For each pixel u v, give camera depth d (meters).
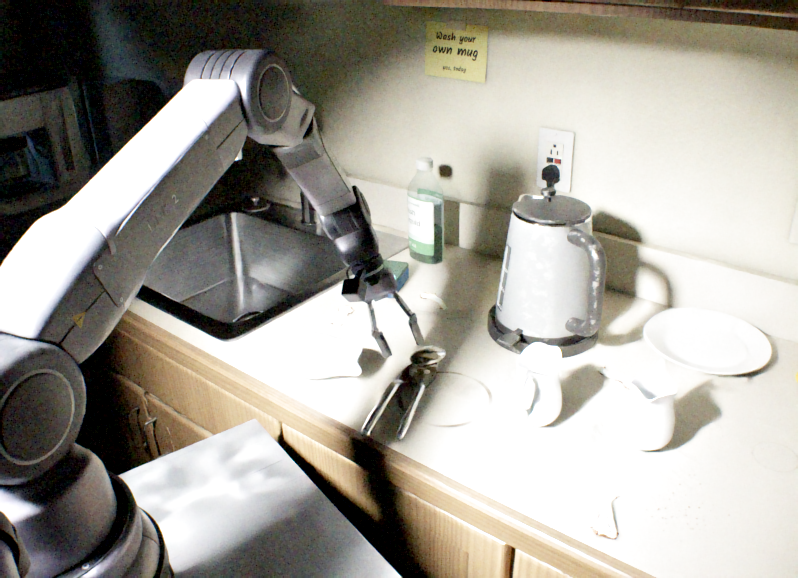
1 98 1.567
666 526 0.716
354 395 0.958
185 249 1.571
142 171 0.506
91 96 1.867
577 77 1.125
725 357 0.994
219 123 0.566
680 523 0.718
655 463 0.807
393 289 0.909
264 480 0.831
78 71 2.185
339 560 0.716
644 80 1.054
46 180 1.806
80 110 2.076
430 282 1.268
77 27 2.096
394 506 0.893
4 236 1.561
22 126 1.628
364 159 1.514
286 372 1.015
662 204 1.116
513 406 0.871
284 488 0.818
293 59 1.533
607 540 0.704
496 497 0.770
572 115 1.158
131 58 1.958
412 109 1.374
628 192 1.147
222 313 1.533
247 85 0.586
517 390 0.862
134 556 0.482
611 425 0.877
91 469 0.451
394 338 1.094
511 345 0.992
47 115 1.672
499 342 1.004
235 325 1.141
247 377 1.006
